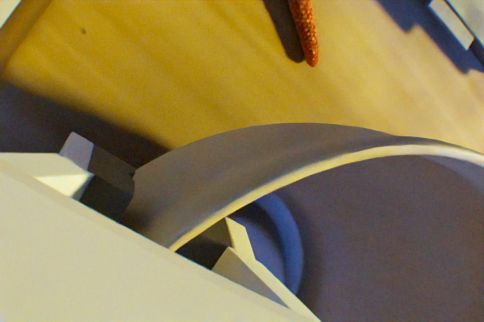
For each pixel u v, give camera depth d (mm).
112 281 59
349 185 202
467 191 160
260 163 113
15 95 183
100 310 53
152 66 200
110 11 189
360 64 235
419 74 249
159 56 200
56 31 183
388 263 216
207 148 135
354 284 228
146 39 196
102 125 198
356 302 229
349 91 236
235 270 109
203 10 202
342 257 227
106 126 199
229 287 74
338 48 228
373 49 235
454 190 166
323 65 228
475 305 192
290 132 134
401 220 202
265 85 220
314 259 235
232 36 209
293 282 245
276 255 222
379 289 222
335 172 197
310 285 240
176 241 100
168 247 99
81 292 54
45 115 189
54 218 62
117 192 105
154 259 68
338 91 234
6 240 53
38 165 90
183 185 120
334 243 226
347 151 110
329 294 234
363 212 210
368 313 226
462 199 168
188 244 111
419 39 244
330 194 210
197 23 202
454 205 175
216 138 143
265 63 217
